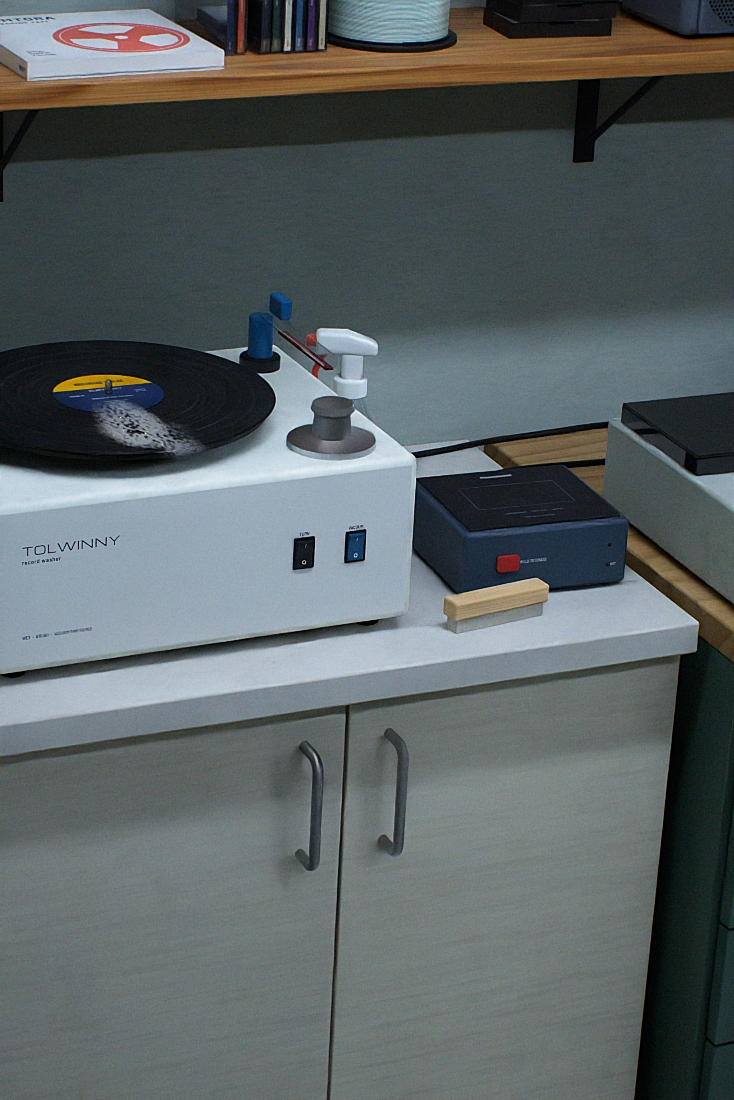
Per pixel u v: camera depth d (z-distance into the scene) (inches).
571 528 99.45
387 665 93.90
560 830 100.89
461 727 97.21
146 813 93.13
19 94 92.02
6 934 92.68
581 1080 106.15
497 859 100.19
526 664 96.08
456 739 97.32
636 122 113.39
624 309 116.69
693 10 103.63
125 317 107.25
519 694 97.70
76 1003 94.96
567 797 100.42
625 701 99.81
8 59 94.28
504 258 113.29
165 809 93.38
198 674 92.51
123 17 99.93
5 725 88.43
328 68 96.66
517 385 115.94
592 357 116.96
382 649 95.10
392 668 93.82
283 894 96.81
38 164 103.33
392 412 113.92
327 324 111.06
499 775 98.73
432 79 98.17
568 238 114.19
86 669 92.45
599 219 114.45
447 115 109.65
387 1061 101.74
